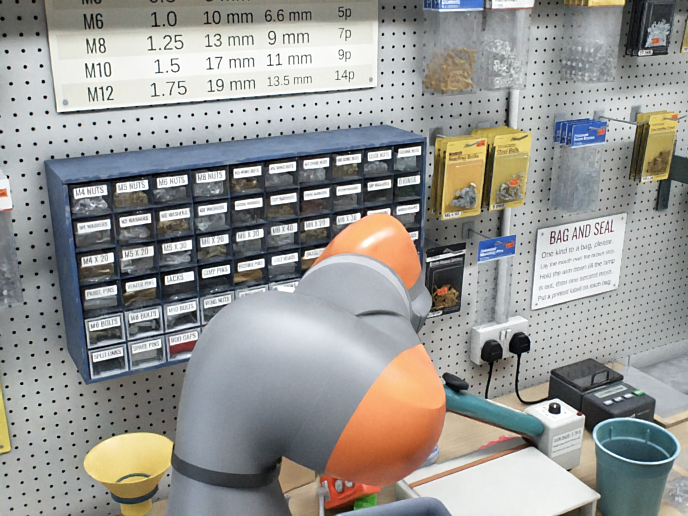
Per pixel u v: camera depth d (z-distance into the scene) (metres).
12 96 1.326
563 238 2.041
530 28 1.802
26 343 1.458
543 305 2.077
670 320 2.363
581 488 1.608
